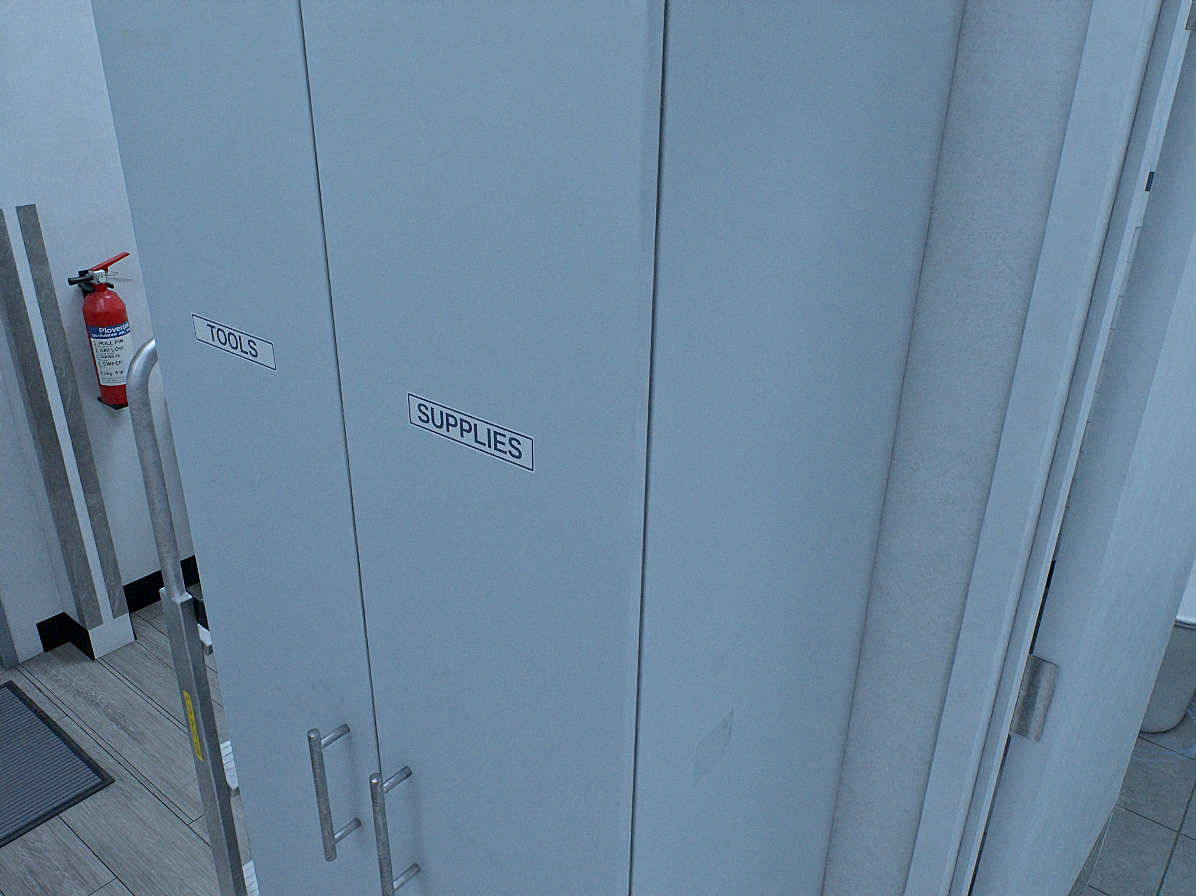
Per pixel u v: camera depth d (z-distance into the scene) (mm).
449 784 888
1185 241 889
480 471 711
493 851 877
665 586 689
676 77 533
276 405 863
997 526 939
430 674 847
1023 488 911
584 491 648
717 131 579
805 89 647
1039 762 1157
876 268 825
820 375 796
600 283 581
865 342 852
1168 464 1195
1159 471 1154
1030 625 1017
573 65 542
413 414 739
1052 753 1164
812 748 1059
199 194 830
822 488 869
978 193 858
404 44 619
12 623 2780
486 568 745
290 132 722
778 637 888
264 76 720
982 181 852
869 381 886
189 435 990
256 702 1103
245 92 741
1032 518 937
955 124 851
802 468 821
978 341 901
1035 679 1122
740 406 701
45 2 2407
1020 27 795
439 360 699
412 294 694
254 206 784
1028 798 1183
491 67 579
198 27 752
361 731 964
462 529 748
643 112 523
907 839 1146
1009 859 1229
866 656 1097
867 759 1145
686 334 616
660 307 584
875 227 799
